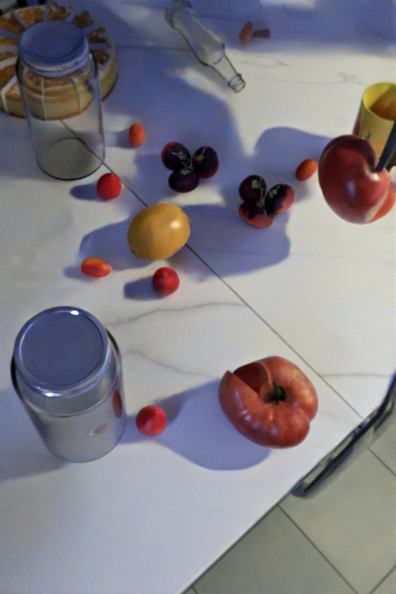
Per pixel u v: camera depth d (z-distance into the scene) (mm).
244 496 722
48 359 572
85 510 705
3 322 819
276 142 1005
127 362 799
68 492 714
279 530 1584
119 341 813
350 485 1650
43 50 782
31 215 908
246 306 849
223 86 1064
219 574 1525
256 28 1145
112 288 853
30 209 913
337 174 743
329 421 772
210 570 1529
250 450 749
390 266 894
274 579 1526
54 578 668
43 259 871
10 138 981
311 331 835
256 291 862
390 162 775
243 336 826
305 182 965
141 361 800
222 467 737
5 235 888
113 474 727
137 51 1098
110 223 908
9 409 760
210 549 691
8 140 978
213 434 757
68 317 595
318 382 798
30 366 568
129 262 875
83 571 673
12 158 960
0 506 703
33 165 955
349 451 972
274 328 834
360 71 1100
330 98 1062
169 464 736
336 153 747
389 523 1606
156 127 1008
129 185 945
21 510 702
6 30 1045
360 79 1090
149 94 1045
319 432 765
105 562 679
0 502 705
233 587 1512
